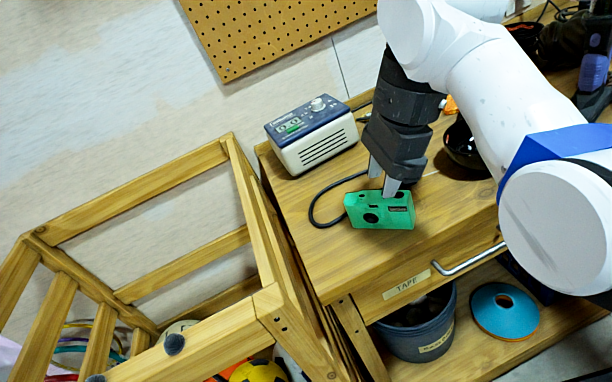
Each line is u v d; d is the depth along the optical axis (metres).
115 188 0.831
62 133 0.739
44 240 0.830
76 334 1.043
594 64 0.523
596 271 0.161
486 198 0.527
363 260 0.519
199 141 0.847
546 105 0.231
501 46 0.264
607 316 1.101
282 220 1.045
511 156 0.237
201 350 0.385
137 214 0.897
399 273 0.571
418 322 1.012
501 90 0.251
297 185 0.737
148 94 0.753
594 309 0.993
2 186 0.756
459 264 0.558
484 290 1.105
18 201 0.784
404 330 0.885
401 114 0.383
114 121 0.760
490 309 1.034
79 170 0.791
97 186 0.824
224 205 0.969
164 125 0.799
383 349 1.117
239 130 0.866
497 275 1.173
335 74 0.869
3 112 0.684
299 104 0.881
